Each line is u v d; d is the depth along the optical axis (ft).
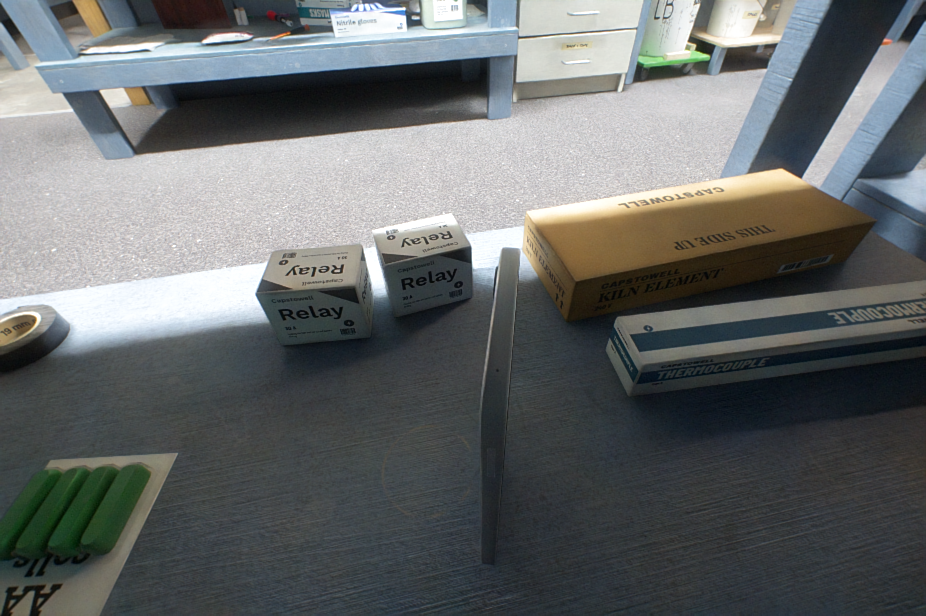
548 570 0.719
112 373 1.065
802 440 0.880
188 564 0.742
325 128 5.101
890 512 0.772
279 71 4.233
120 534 0.776
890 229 1.615
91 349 1.128
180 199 3.880
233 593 0.708
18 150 4.863
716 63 6.124
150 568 0.739
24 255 3.280
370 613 0.682
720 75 6.236
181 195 3.937
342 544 0.758
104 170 4.393
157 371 1.066
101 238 3.429
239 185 4.054
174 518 0.800
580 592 0.695
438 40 4.333
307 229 3.441
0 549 0.730
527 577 0.713
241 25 5.021
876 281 1.240
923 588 0.686
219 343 1.131
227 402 0.991
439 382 1.016
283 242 3.311
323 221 3.525
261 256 3.180
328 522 0.787
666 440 0.889
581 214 1.268
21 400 1.012
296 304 1.016
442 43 4.360
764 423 0.911
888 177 1.701
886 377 0.990
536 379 1.014
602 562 0.726
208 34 4.666
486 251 1.405
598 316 1.165
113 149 4.519
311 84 6.252
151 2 5.279
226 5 5.449
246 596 0.704
